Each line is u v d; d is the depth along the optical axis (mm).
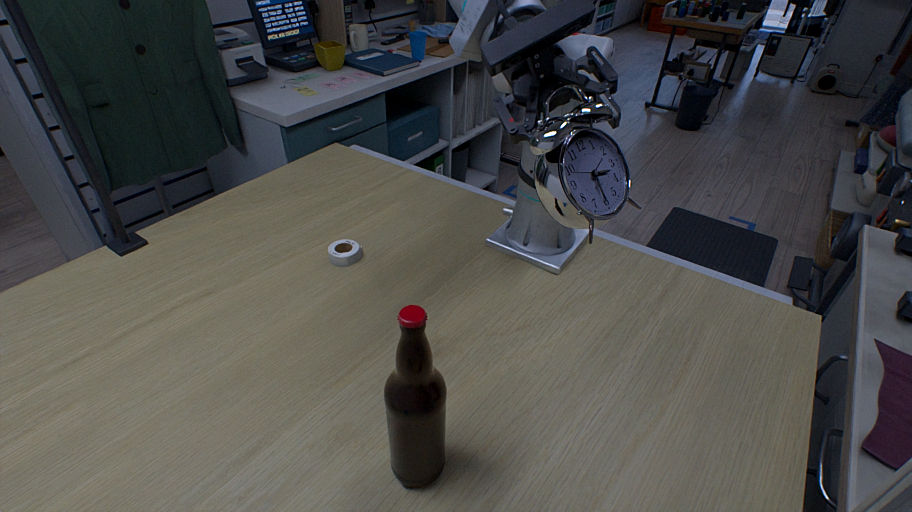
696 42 4604
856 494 634
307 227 1120
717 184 3061
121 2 1206
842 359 950
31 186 1847
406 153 2095
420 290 951
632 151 3433
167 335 840
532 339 853
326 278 974
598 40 803
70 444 673
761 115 4078
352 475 647
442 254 1048
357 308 906
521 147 2890
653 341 856
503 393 759
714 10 3562
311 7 1978
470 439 693
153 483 632
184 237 1076
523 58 527
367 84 1688
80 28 1161
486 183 2754
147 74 1320
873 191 2562
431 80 2168
